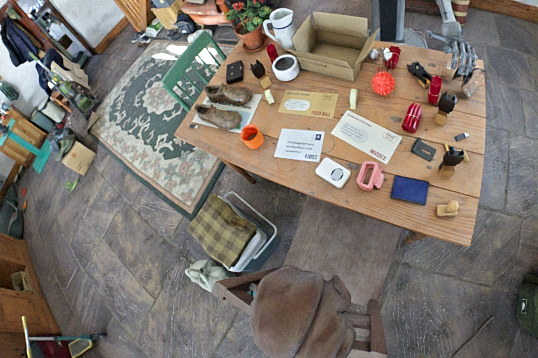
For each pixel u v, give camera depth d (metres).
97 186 2.122
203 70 2.544
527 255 0.769
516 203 0.956
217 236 1.089
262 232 1.150
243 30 1.197
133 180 2.009
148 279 1.425
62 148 2.120
